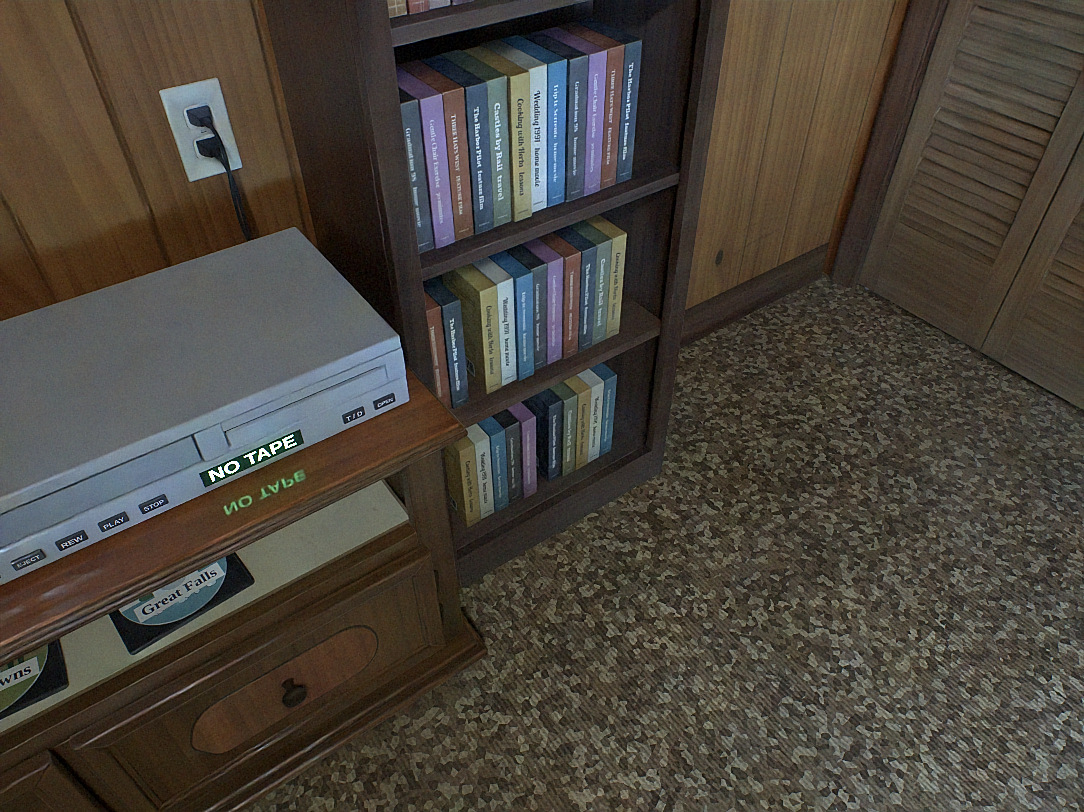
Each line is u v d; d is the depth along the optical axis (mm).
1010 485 1568
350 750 1193
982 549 1456
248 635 881
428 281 1114
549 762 1179
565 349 1273
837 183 1927
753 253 1882
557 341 1257
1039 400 1745
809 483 1573
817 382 1791
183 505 762
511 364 1222
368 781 1160
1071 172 1534
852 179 1923
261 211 1100
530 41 1011
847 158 1892
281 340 792
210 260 897
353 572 929
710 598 1382
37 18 836
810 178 1847
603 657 1302
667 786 1154
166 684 845
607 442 1499
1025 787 1152
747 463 1612
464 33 1088
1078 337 1649
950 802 1137
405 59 1059
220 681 866
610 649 1312
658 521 1505
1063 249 1617
